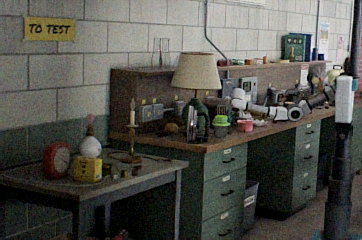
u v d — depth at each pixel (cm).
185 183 373.1
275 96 520.7
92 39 367.4
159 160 360.9
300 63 595.1
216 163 380.1
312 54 645.9
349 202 355.6
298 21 649.4
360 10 340.5
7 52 311.9
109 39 381.3
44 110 339.0
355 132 642.8
